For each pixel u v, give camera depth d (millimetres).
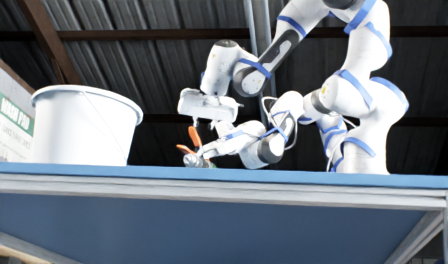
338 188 1059
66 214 1519
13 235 1934
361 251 1716
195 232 1626
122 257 2260
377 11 1674
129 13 4993
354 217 1299
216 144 2162
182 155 6837
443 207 1024
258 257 1987
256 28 4780
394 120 1658
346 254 1788
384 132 1609
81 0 4927
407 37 4865
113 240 1874
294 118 2296
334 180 1055
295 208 1259
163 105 6055
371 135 1581
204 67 5473
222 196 1084
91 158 1455
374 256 1784
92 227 1674
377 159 1563
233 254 1965
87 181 1131
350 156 1583
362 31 1667
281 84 5558
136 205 1351
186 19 4975
